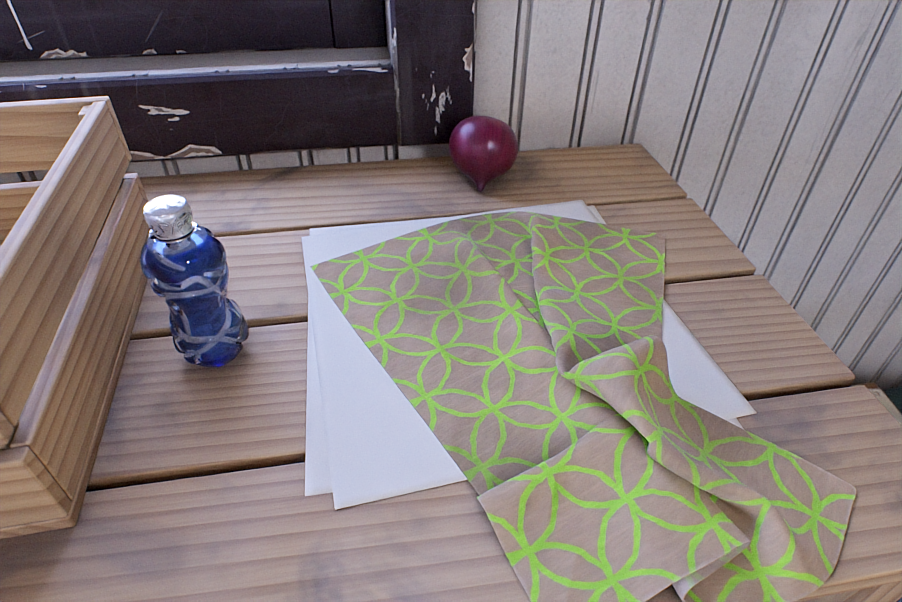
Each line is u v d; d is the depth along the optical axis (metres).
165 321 0.415
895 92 0.684
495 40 0.566
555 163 0.604
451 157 0.557
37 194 0.313
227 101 0.546
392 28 0.532
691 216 0.530
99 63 0.552
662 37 0.593
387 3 0.546
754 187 0.741
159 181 0.565
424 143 0.608
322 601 0.272
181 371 0.380
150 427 0.346
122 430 0.344
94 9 0.533
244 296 0.437
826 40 0.627
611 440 0.322
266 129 0.569
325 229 0.505
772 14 0.598
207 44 0.569
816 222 0.800
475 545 0.294
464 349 0.395
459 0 0.523
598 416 0.340
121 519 0.301
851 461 0.335
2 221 0.451
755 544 0.291
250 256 0.475
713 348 0.403
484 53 0.572
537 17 0.559
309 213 0.525
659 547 0.285
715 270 0.470
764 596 0.276
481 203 0.543
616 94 0.625
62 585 0.276
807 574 0.280
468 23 0.538
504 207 0.538
